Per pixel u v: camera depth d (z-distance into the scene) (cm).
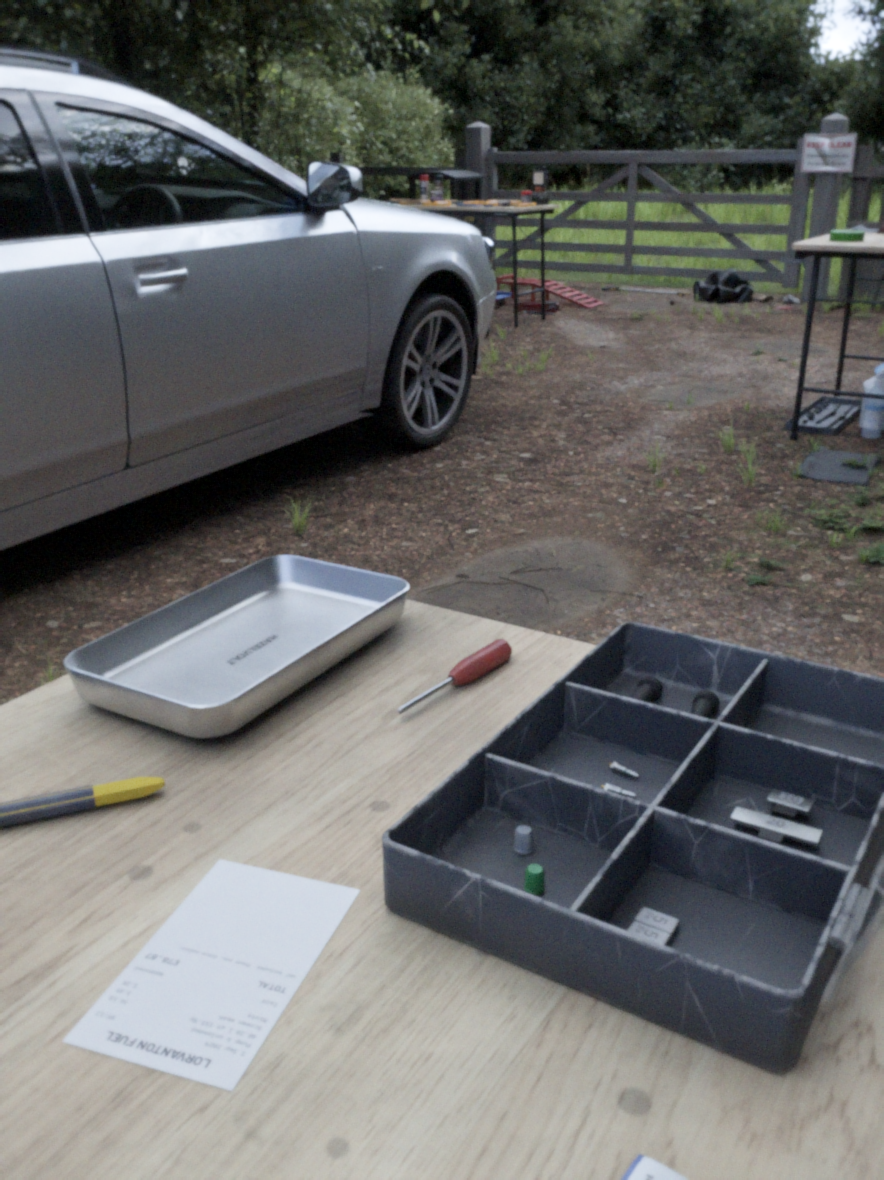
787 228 893.2
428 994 46.7
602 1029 44.8
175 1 917.2
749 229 909.7
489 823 58.1
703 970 42.5
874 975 47.6
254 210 360.4
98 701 68.8
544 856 55.3
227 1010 45.8
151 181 440.5
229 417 342.8
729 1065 43.0
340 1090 41.9
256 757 65.2
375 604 84.2
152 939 50.0
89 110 298.0
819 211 868.8
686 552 332.7
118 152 980.8
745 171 2403.9
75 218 285.6
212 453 344.1
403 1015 45.6
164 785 61.3
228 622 81.4
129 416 305.6
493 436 471.5
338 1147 39.5
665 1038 44.3
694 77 2398.1
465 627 82.9
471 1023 45.1
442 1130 40.2
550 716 65.1
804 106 2359.0
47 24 685.6
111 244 293.3
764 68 2363.4
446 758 65.0
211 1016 45.5
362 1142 39.7
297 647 77.2
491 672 75.7
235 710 65.3
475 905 48.2
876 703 66.0
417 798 60.9
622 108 2351.3
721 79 2409.0
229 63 1051.2
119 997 46.6
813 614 287.6
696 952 48.6
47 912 51.9
